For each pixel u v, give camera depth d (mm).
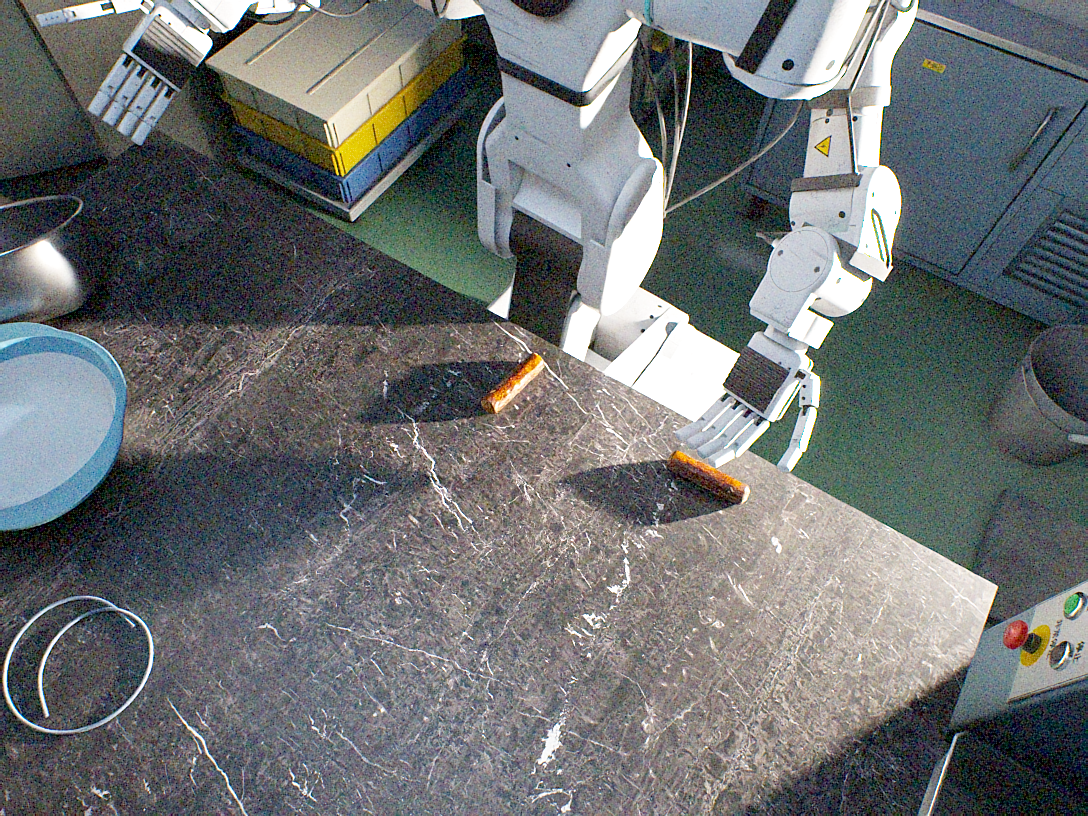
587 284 1027
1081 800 1004
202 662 853
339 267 1137
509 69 813
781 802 799
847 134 849
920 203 1909
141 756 804
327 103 1859
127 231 1161
